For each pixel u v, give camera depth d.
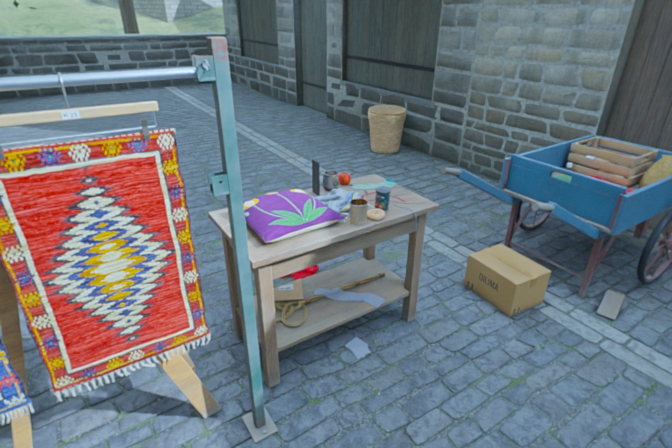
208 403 1.748
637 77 3.139
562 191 2.414
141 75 1.014
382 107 4.962
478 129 4.268
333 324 1.995
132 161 1.085
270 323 1.758
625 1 2.977
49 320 1.125
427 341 2.188
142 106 1.046
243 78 9.059
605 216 2.250
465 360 2.071
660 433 1.735
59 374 1.197
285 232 1.668
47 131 5.775
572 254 2.972
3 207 0.974
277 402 1.843
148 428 1.729
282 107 7.288
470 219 3.464
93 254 1.121
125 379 1.954
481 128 4.235
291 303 2.107
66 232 1.064
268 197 1.837
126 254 1.169
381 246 3.055
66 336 1.166
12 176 0.960
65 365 1.197
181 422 1.760
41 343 1.137
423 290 2.581
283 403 1.839
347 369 2.012
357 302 2.143
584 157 2.865
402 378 1.969
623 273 2.763
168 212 1.188
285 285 2.245
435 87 4.609
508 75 3.850
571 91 3.423
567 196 2.396
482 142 4.266
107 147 1.039
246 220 1.752
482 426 1.747
